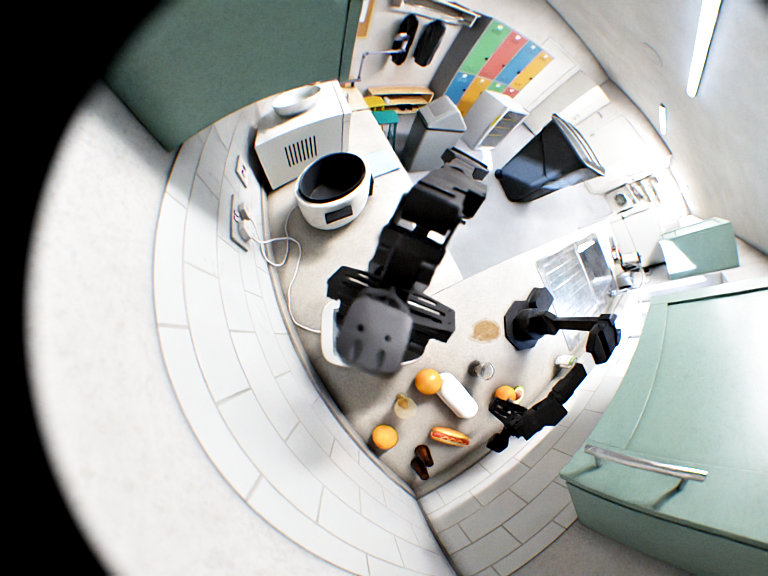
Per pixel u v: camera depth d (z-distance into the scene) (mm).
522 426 373
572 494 186
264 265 366
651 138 1371
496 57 788
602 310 1197
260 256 344
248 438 102
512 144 2433
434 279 699
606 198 3953
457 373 702
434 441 636
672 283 916
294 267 485
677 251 794
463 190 169
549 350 909
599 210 3499
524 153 1576
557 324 662
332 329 382
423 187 143
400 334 134
